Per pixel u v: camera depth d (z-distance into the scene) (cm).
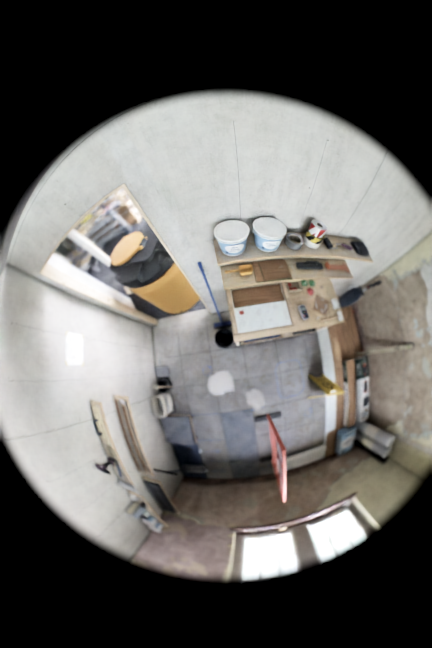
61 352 65.4
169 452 182.3
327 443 168.8
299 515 61.4
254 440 188.3
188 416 192.0
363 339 181.4
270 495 119.0
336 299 130.5
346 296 154.2
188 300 208.8
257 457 180.6
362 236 62.0
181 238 72.0
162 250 120.9
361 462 98.7
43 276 39.1
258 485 149.0
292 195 45.0
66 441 40.8
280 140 14.2
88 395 85.7
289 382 198.6
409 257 49.5
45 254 27.5
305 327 130.9
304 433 180.7
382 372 132.7
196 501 119.2
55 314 60.5
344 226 58.7
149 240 120.8
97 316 115.2
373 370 155.2
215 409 203.5
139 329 196.0
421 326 55.2
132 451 106.9
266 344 210.5
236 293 140.2
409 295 68.9
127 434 110.2
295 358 202.5
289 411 190.8
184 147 18.0
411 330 73.7
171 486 138.7
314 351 200.4
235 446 189.5
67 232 29.0
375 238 57.7
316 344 201.6
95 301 107.4
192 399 209.3
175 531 48.8
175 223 59.5
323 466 142.6
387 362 122.6
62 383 60.1
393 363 109.4
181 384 214.5
